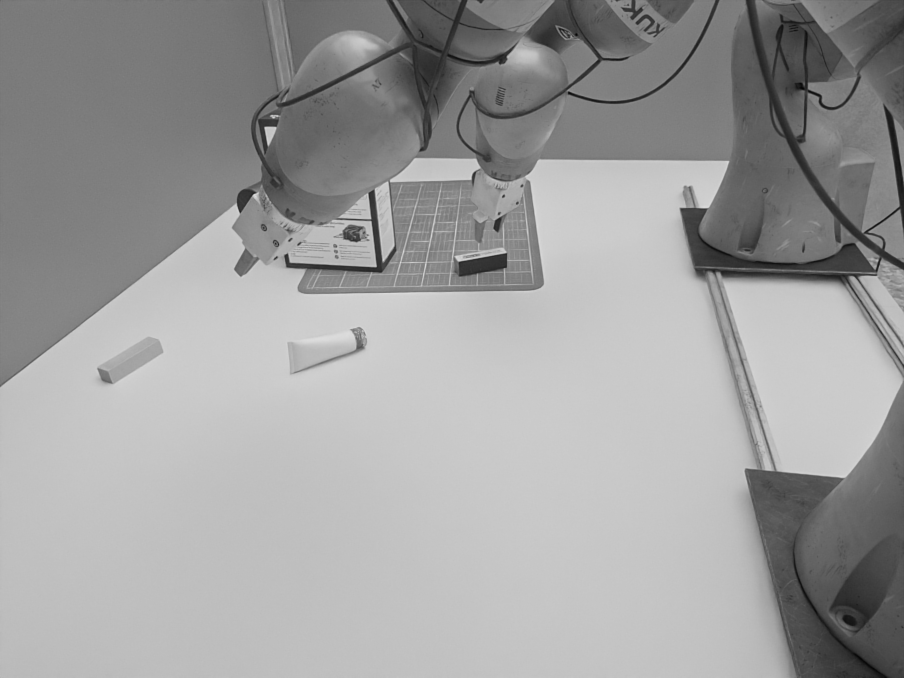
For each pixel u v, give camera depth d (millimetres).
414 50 545
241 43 1635
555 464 811
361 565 697
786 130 355
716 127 1706
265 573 695
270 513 766
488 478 796
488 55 547
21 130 1025
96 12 1163
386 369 1002
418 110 606
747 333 1038
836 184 1160
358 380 981
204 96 1493
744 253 1191
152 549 730
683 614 632
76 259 1148
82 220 1157
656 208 1490
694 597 647
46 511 788
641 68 1669
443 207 1554
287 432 888
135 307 1210
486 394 937
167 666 613
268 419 913
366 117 578
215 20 1520
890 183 2679
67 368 1048
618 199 1548
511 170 1021
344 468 823
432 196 1620
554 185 1651
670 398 909
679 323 1073
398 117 584
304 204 677
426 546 714
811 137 1108
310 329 1114
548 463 813
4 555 735
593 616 634
